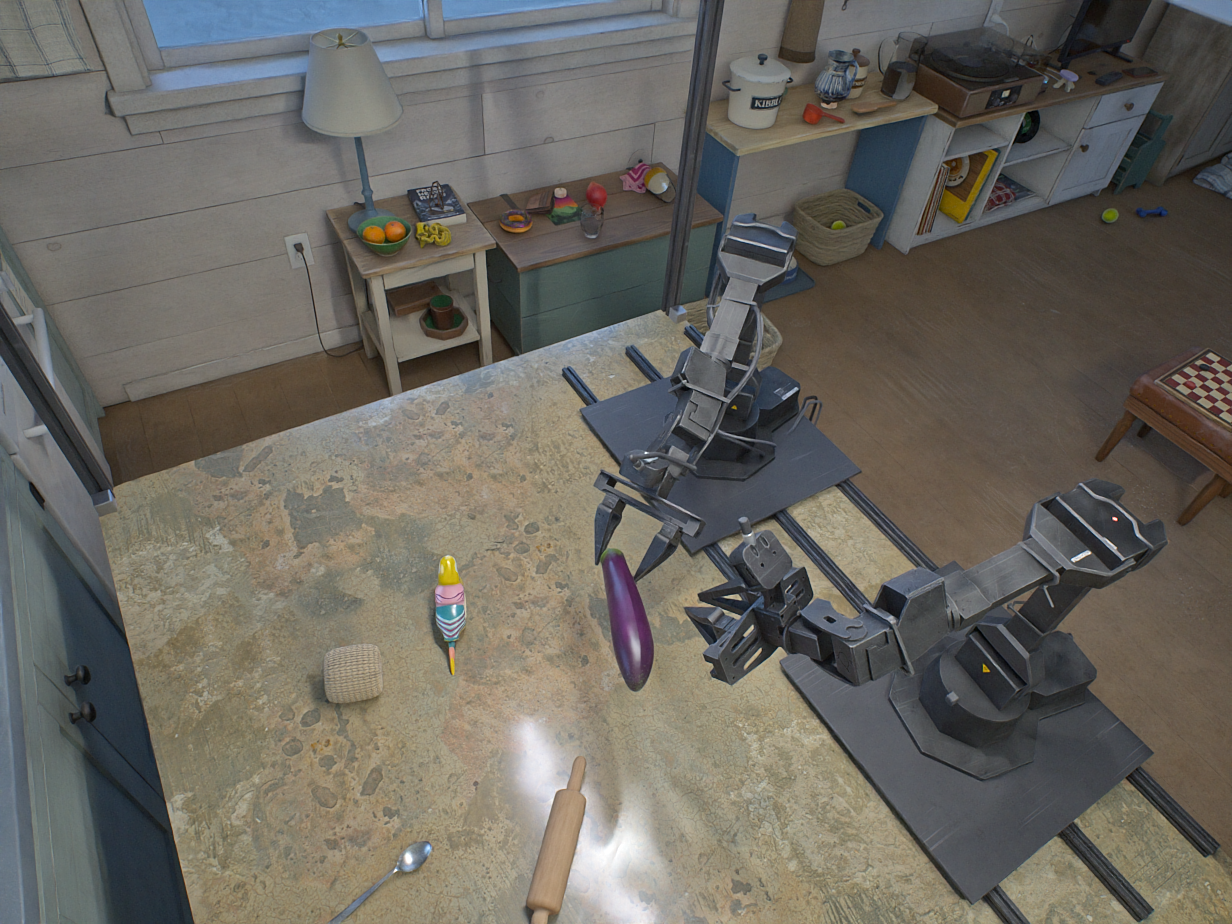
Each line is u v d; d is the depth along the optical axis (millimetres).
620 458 1453
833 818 1073
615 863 1016
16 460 1474
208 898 957
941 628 763
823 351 3022
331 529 1333
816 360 2982
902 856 1047
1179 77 3885
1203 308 3406
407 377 2759
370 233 2235
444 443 1482
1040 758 1124
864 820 1075
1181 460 2759
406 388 2722
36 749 1105
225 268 2455
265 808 1030
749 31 2828
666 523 1014
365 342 2756
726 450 1435
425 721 1123
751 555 764
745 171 3264
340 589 1256
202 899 956
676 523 1011
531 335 2686
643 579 1310
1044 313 3296
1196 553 2480
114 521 1312
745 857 1032
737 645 834
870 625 752
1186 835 1085
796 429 1537
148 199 2217
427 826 1029
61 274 2233
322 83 2013
